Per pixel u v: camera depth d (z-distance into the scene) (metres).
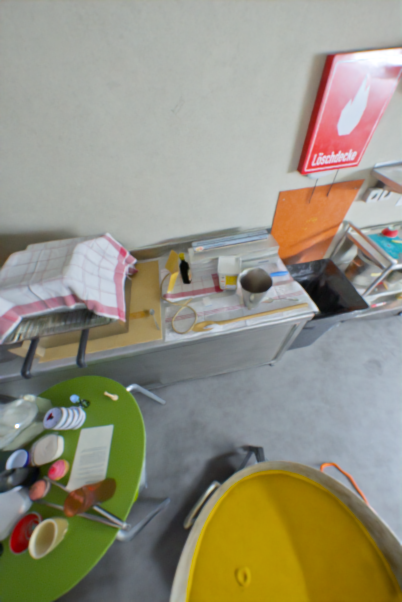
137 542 1.172
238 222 1.262
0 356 0.962
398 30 0.739
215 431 1.479
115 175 0.931
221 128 0.868
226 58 0.713
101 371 1.154
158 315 1.049
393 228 1.405
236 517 0.772
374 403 1.533
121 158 0.884
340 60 0.732
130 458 0.842
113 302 0.802
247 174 1.041
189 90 0.758
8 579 0.666
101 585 1.086
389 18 0.712
